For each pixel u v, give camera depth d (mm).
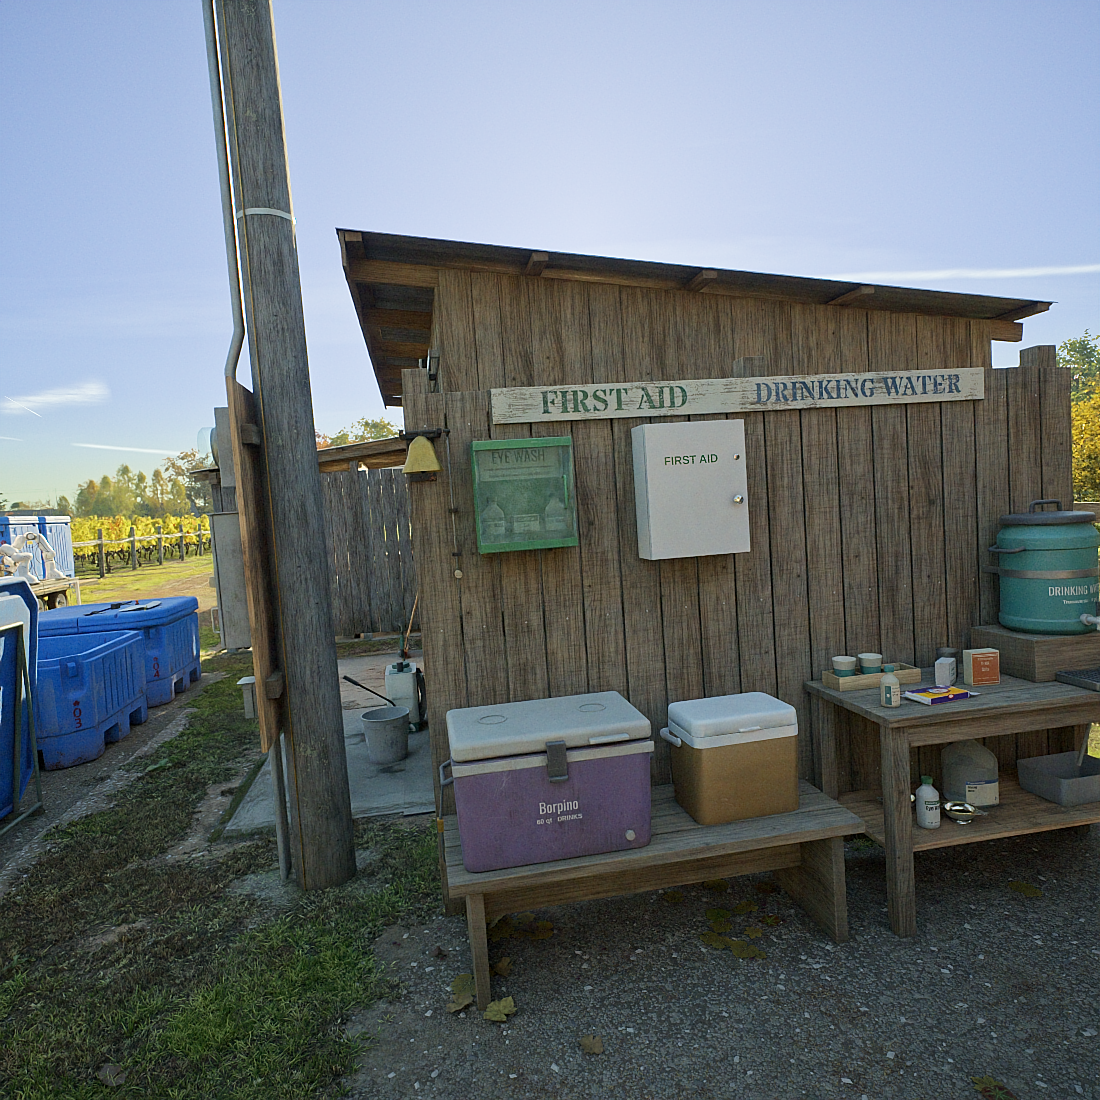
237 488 2630
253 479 2830
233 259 2818
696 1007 2104
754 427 2703
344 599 8691
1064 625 2588
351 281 3481
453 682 2557
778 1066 1874
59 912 2863
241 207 2758
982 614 2916
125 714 5271
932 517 2853
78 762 4703
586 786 2178
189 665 6756
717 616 2717
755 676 2758
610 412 2585
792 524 2751
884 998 2092
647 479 2483
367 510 8681
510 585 2573
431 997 2226
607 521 2623
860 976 2190
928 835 2440
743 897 2649
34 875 3193
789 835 2264
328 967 2385
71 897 2971
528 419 2535
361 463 9436
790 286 3754
